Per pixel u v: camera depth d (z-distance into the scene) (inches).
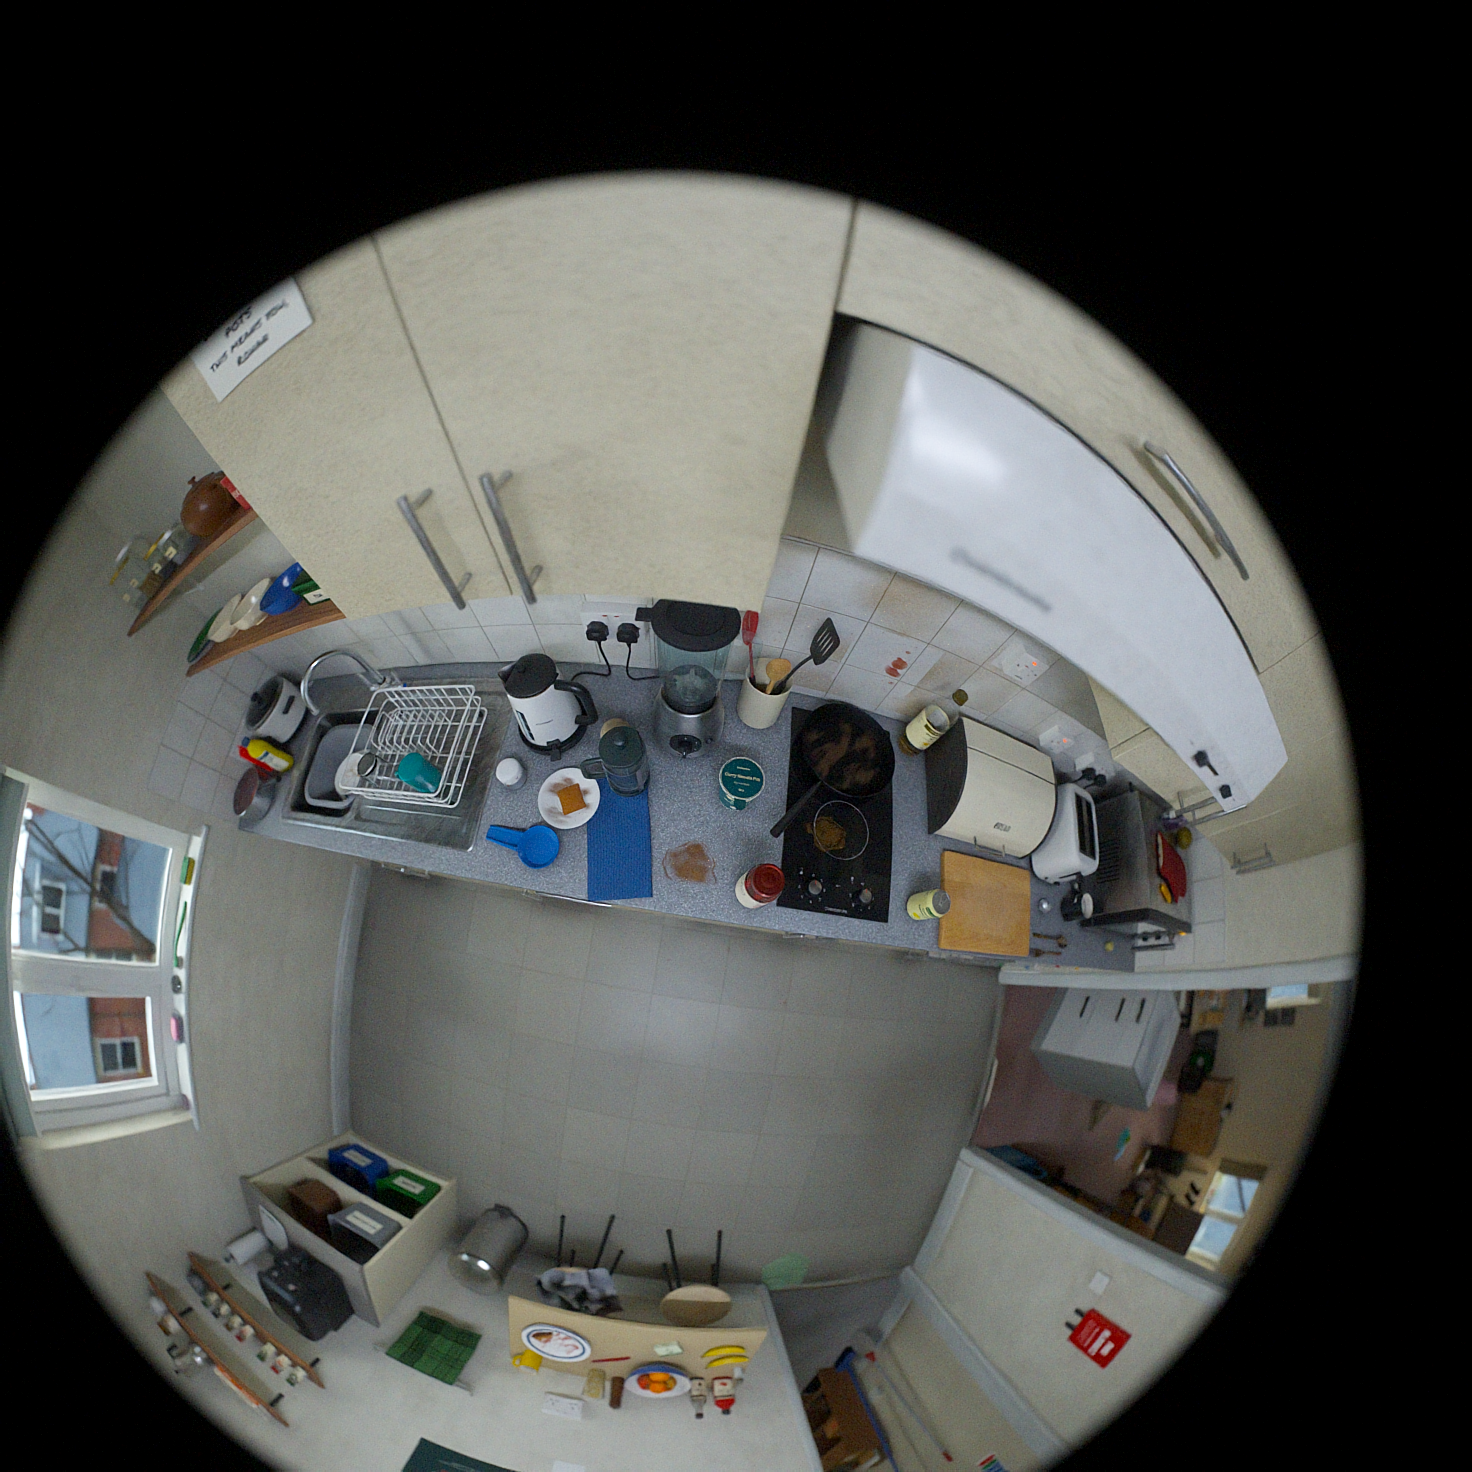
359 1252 38.52
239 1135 32.54
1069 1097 60.07
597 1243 59.77
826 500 16.57
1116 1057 37.43
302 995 54.09
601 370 4.96
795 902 34.53
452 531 11.23
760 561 12.24
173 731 22.28
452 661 39.58
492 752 37.50
